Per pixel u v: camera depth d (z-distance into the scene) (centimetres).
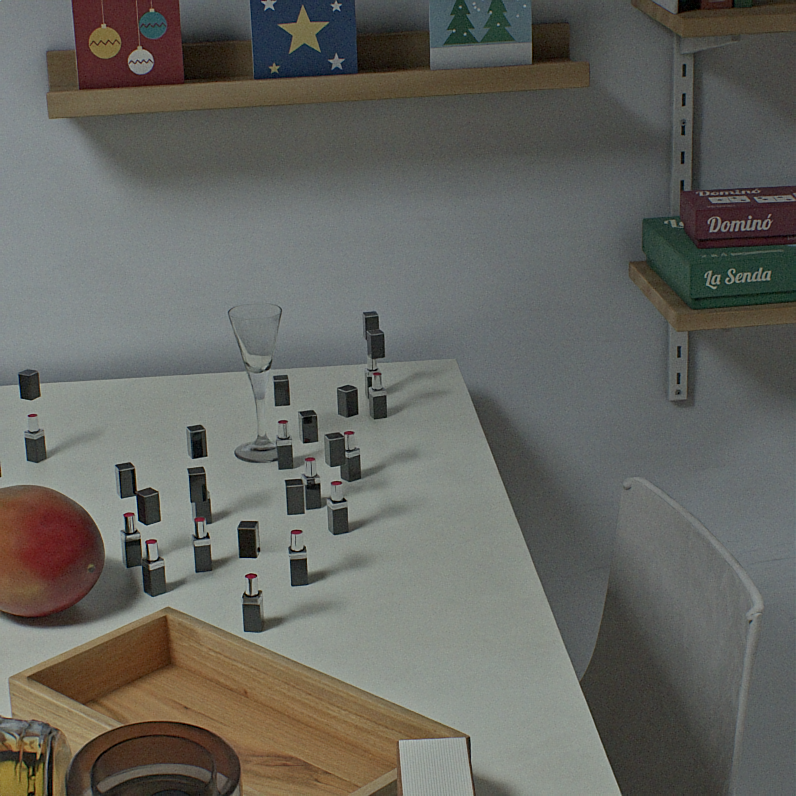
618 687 222.8
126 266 218.6
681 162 222.1
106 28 200.9
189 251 219.0
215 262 219.9
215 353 223.4
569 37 215.7
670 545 211.3
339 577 170.9
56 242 216.7
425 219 221.5
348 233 220.8
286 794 136.5
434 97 217.1
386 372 219.2
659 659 215.5
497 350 227.9
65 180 214.6
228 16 211.1
